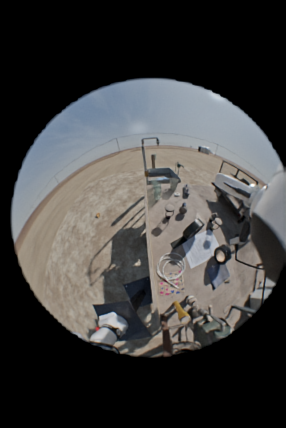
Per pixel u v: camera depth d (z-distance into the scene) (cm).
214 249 41.8
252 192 7.1
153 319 51.0
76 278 84.6
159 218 62.7
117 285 92.0
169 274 37.3
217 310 37.6
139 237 149.7
